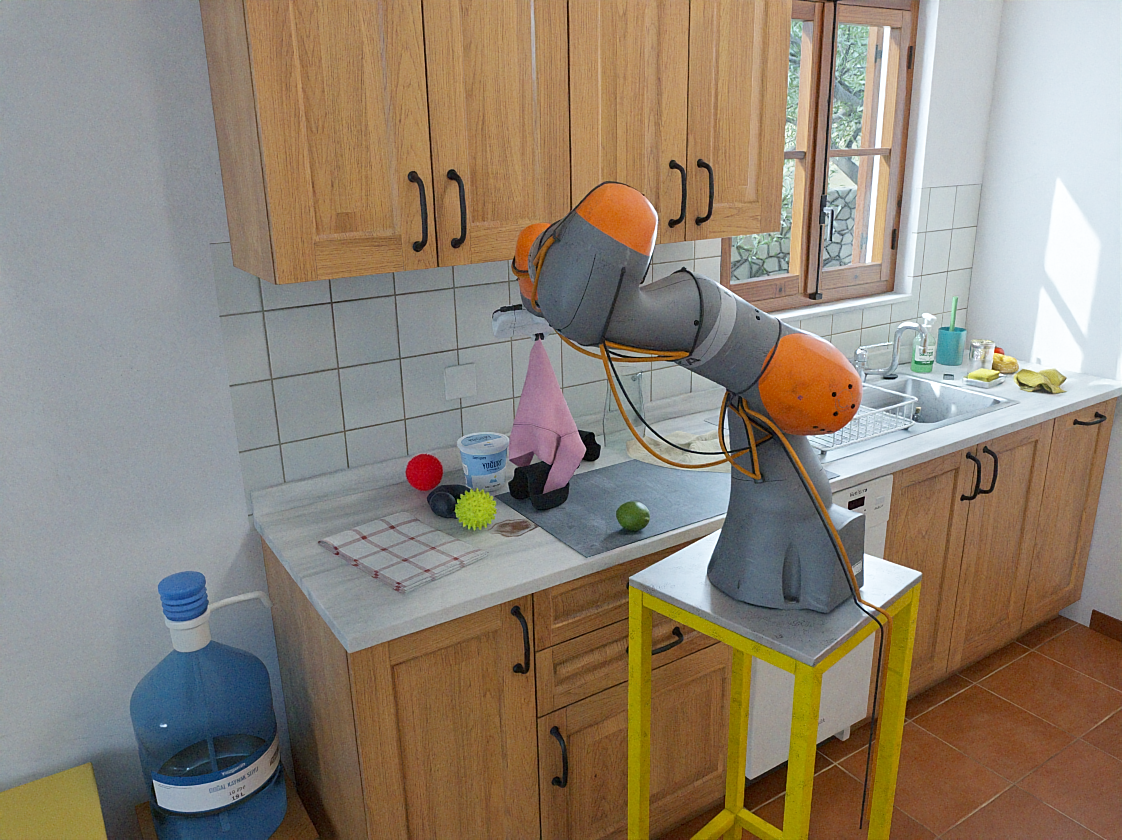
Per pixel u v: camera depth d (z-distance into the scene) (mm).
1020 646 2958
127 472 1780
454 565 1678
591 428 2380
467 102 1639
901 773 2388
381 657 1536
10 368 1621
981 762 2420
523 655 1713
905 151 2935
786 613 1430
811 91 2619
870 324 2950
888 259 3007
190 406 1816
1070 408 2593
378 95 1544
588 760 1890
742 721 1915
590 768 1900
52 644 1782
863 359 2760
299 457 1973
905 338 3074
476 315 2128
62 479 1717
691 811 2132
